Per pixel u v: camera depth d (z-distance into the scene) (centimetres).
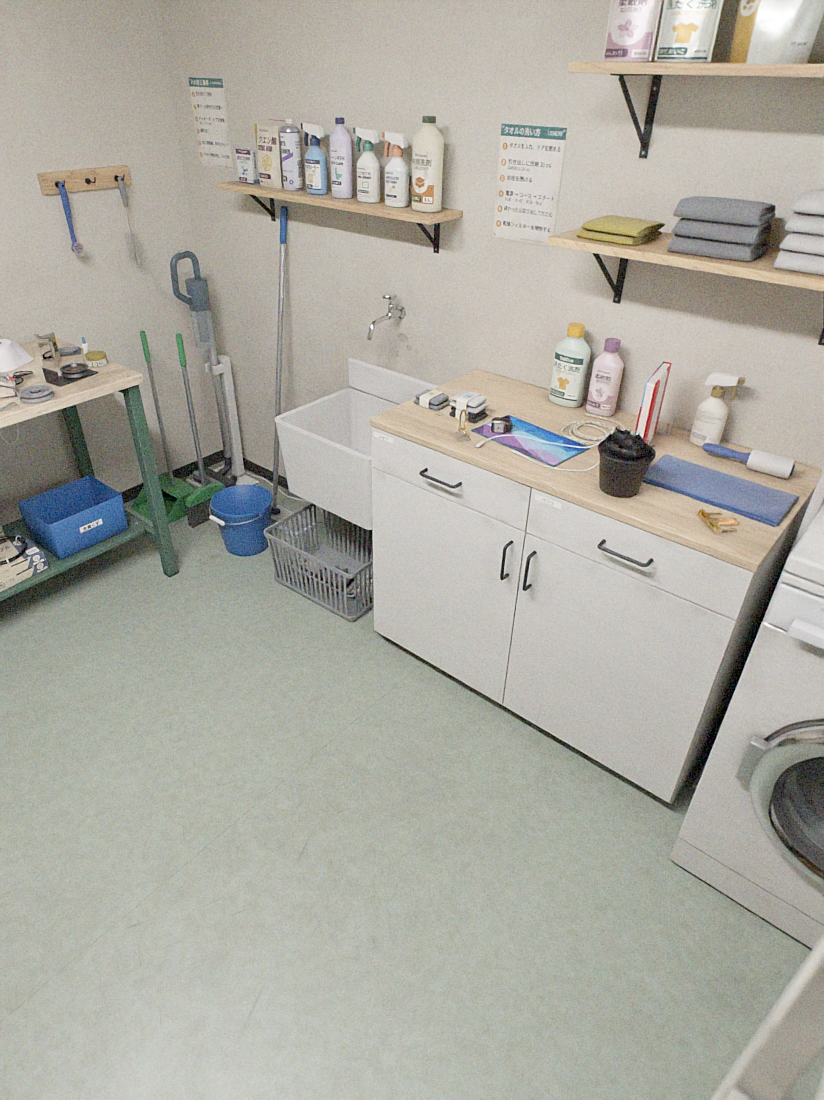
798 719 142.6
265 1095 143.3
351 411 284.5
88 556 266.8
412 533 215.0
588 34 174.7
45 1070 146.5
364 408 280.2
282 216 265.0
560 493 172.0
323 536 311.7
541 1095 143.9
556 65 182.6
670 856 184.4
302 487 264.1
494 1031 153.2
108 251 283.3
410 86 211.6
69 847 187.6
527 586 190.9
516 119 195.2
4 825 192.8
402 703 231.1
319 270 268.6
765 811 152.0
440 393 212.8
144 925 171.0
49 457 296.7
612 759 200.9
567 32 177.6
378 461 210.9
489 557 198.0
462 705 230.6
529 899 177.4
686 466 180.8
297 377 304.4
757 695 146.4
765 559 153.7
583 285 203.3
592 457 186.2
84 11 245.9
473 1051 150.1
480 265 222.3
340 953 166.2
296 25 228.4
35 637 255.3
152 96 274.0
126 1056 148.6
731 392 189.3
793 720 143.4
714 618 159.7
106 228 279.3
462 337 238.8
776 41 139.5
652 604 169.0
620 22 157.3
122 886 179.0
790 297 170.8
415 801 200.5
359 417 283.9
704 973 163.5
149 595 276.0
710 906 176.5
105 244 281.3
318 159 233.0
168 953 165.7
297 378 304.7
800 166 158.5
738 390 187.9
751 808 160.1
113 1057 148.5
